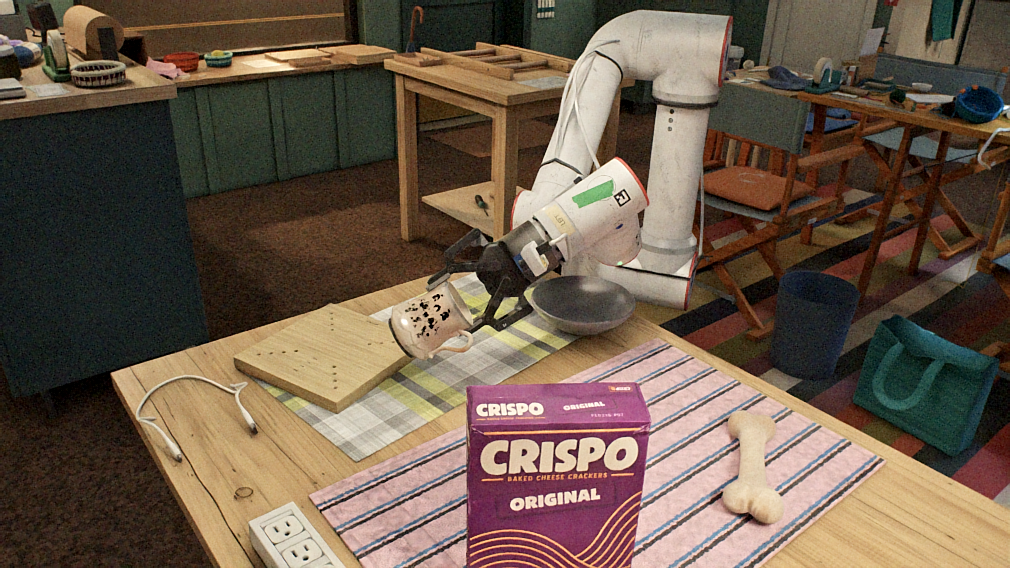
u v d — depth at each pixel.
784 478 0.896
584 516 0.686
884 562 0.784
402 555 0.776
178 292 2.266
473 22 5.250
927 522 0.838
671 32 1.221
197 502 0.844
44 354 2.083
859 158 4.775
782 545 0.799
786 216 2.461
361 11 4.555
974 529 0.829
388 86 4.336
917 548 0.803
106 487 1.912
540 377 1.091
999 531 0.827
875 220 3.772
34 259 1.979
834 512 0.851
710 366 1.119
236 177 3.963
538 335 1.197
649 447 0.944
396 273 3.095
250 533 0.777
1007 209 2.172
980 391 2.006
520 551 0.695
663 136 1.301
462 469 0.900
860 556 0.792
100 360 2.190
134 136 2.026
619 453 0.653
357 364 1.071
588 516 0.687
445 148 4.757
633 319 1.255
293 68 3.931
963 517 0.846
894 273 3.199
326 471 0.897
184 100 3.654
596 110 1.194
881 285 3.089
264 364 1.066
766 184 2.687
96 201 2.025
